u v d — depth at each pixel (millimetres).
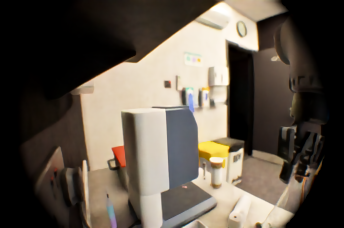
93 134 1204
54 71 182
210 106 1958
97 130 1220
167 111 290
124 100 1328
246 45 2360
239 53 4639
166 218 331
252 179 1946
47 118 165
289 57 250
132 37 190
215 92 1992
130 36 186
